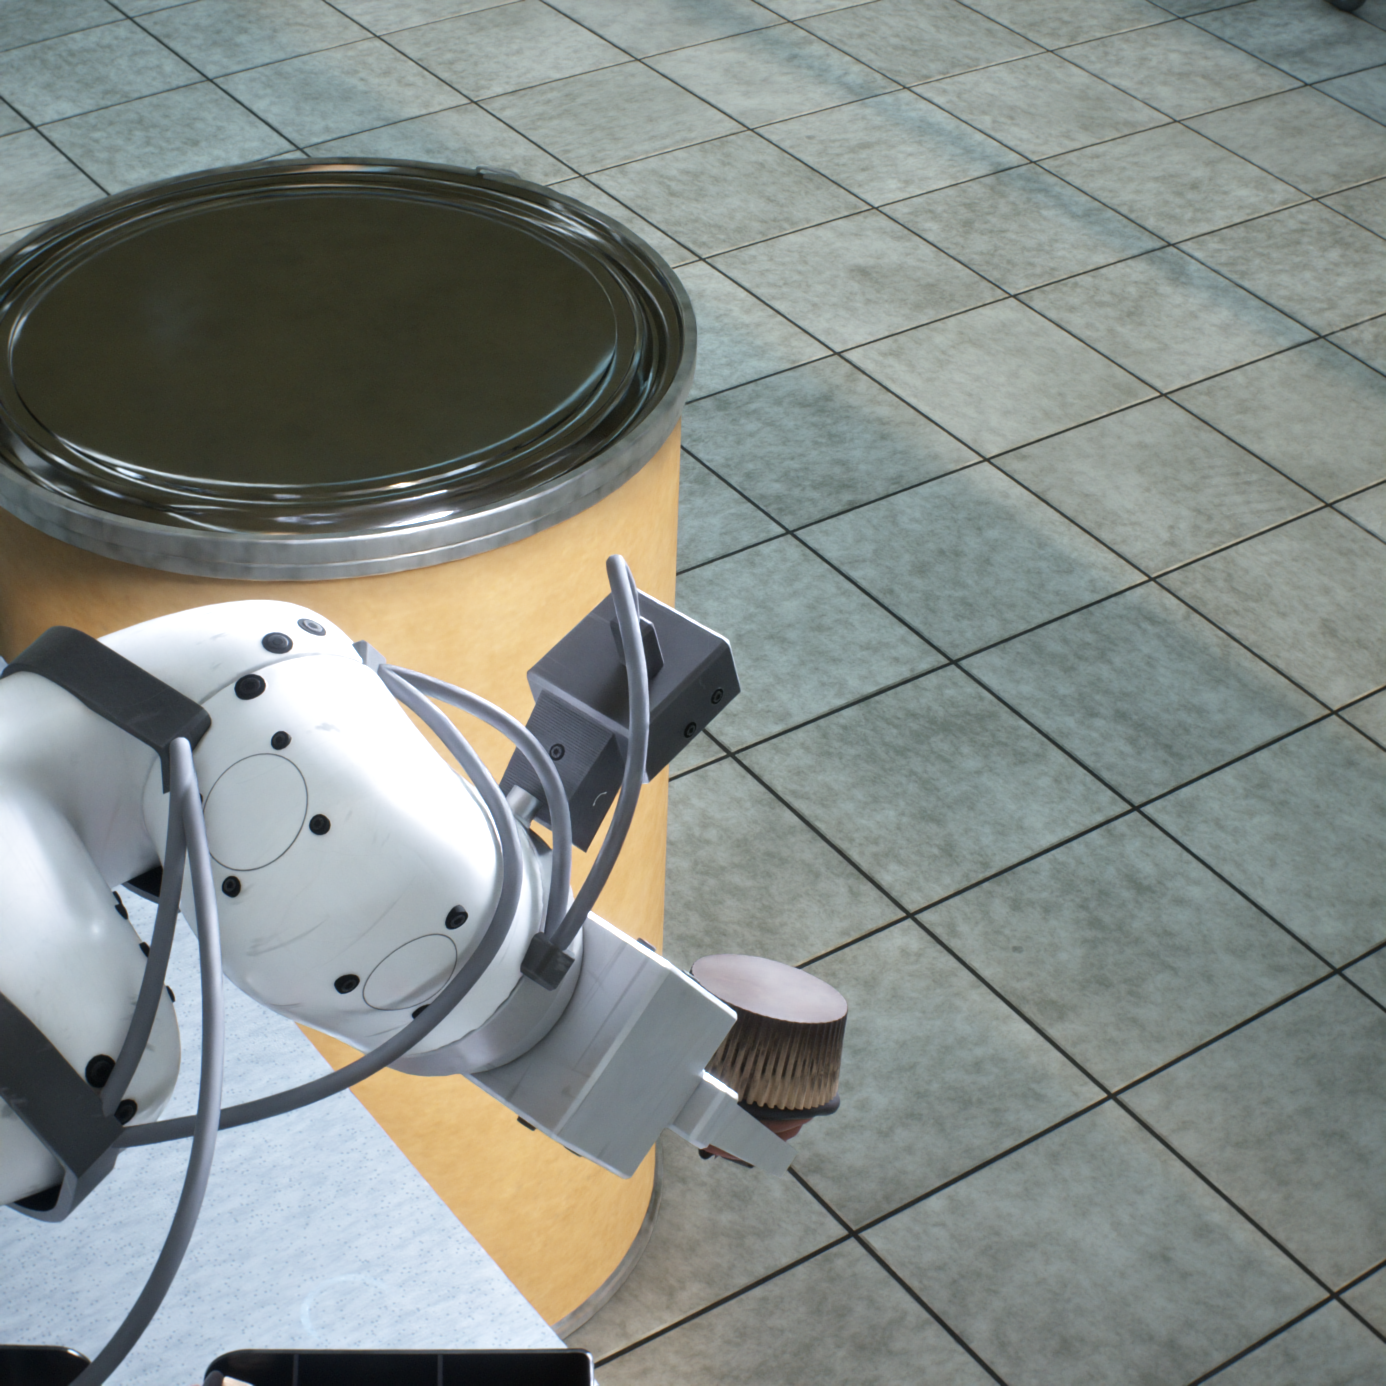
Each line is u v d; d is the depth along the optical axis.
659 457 2.019
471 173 2.270
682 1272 2.507
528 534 1.901
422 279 2.124
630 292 2.115
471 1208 2.269
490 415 1.966
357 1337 1.288
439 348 2.040
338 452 1.921
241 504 1.872
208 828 0.684
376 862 0.672
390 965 0.687
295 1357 1.131
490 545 1.886
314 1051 1.442
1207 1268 2.522
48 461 1.910
